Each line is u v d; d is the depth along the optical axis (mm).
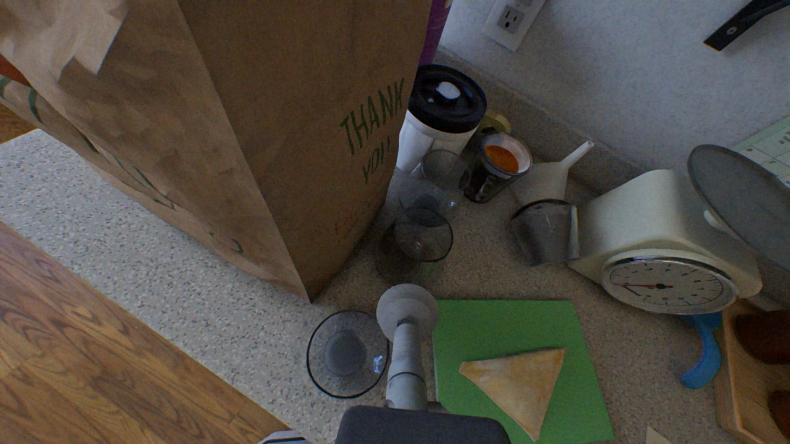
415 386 107
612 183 511
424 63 418
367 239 376
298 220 165
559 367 344
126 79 85
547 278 418
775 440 374
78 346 923
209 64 78
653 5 342
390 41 152
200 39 73
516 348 346
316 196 161
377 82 163
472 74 494
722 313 443
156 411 895
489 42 464
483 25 450
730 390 381
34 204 300
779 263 272
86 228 301
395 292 182
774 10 275
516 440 298
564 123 478
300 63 105
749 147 391
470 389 310
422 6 168
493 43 462
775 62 326
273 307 310
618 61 398
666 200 345
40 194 306
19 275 972
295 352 294
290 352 293
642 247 340
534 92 486
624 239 356
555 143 510
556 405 325
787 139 367
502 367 315
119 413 873
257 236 169
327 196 168
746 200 317
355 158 166
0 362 862
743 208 307
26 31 97
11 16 95
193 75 81
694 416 371
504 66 479
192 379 954
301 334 304
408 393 103
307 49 105
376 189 243
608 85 424
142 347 962
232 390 966
